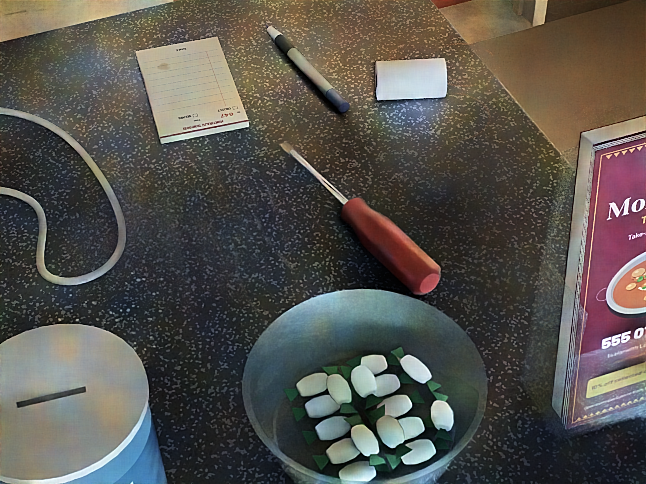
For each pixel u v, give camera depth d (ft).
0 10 6.295
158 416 2.310
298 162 2.835
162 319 2.497
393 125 2.959
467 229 2.676
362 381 2.274
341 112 2.997
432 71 2.960
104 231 2.700
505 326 2.459
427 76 2.959
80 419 1.692
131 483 1.748
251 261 2.617
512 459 2.216
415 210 2.727
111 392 1.727
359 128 2.953
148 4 6.777
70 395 1.742
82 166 2.871
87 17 6.615
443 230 2.675
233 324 2.481
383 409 2.237
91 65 3.179
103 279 2.588
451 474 2.195
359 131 2.944
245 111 3.015
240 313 2.504
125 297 2.546
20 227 2.717
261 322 2.484
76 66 3.177
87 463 1.636
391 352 2.339
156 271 2.602
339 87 3.080
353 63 3.157
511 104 3.009
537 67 8.077
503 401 2.316
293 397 2.297
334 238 2.665
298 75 3.123
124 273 2.600
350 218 2.635
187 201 2.769
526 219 2.695
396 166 2.843
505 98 3.028
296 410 2.274
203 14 3.348
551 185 2.779
